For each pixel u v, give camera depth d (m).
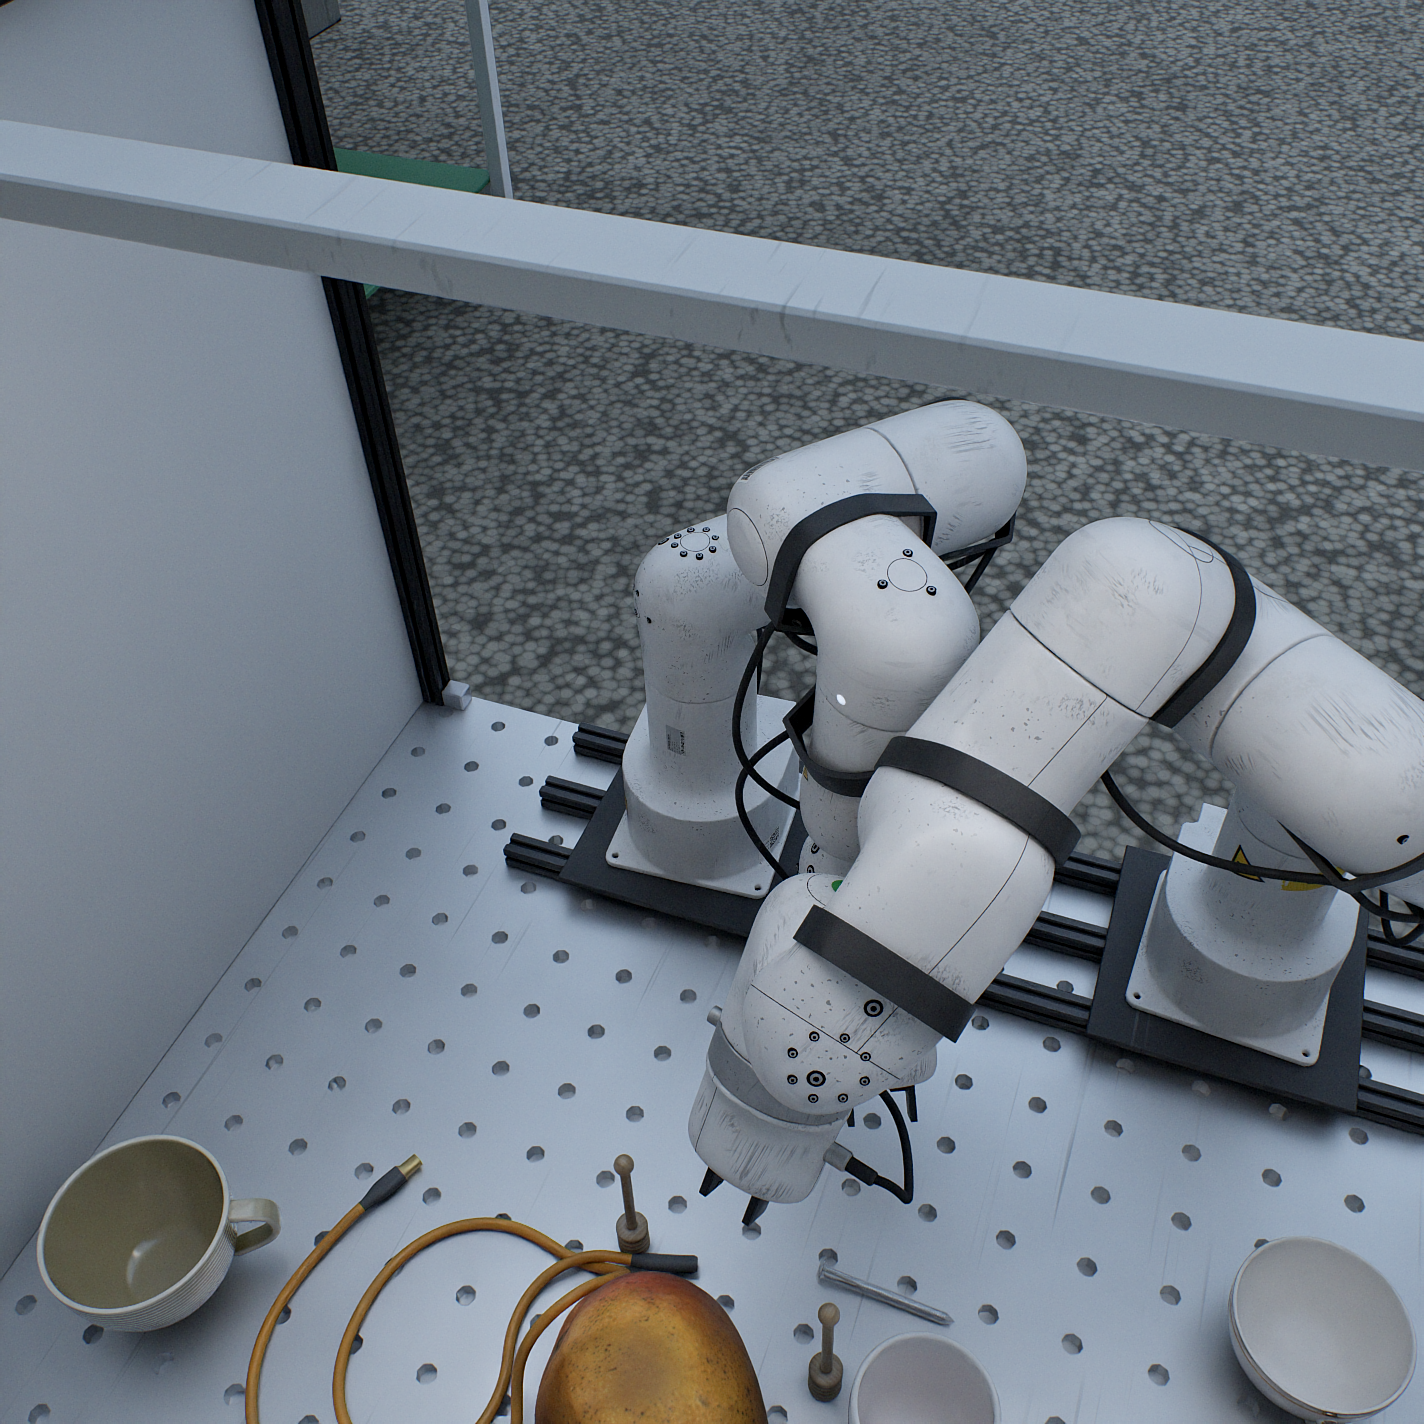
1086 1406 0.820
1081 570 0.588
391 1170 0.923
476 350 3.023
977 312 0.363
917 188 3.520
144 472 0.834
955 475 0.727
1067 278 3.186
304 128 0.874
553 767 1.186
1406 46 4.096
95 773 0.857
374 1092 0.974
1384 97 3.847
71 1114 0.914
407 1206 0.915
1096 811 2.075
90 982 0.900
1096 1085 0.966
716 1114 0.692
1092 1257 0.882
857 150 3.683
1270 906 0.887
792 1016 0.595
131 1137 0.954
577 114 3.884
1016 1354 0.842
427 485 2.682
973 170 3.585
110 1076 0.944
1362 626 2.346
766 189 3.535
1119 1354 0.840
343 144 3.779
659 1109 0.960
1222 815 1.002
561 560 2.514
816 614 0.684
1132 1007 0.978
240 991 1.035
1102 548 0.586
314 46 4.283
